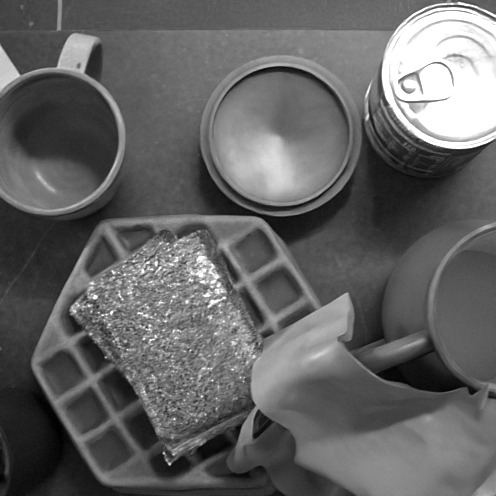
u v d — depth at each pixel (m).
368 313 0.751
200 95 0.763
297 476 0.669
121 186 0.758
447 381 0.635
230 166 0.724
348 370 0.577
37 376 0.698
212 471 0.694
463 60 0.654
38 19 1.696
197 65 0.765
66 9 1.698
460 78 0.653
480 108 0.651
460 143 0.649
